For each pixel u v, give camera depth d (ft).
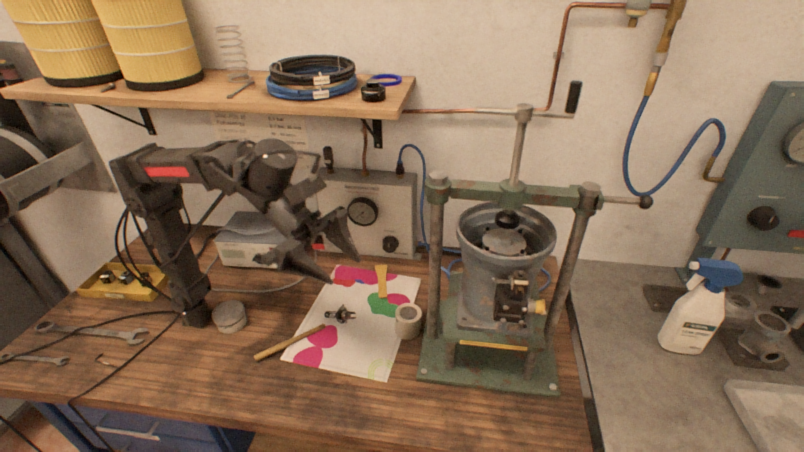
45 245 5.012
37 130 3.984
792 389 2.774
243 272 3.801
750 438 2.564
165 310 3.386
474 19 2.899
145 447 3.496
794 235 3.114
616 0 2.712
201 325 3.249
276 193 2.048
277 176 1.947
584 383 5.113
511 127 3.326
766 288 3.489
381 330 3.250
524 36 2.918
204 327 3.270
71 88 2.927
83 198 4.459
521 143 2.146
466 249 2.383
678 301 2.936
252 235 3.680
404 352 3.087
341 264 3.898
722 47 2.787
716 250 3.725
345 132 3.559
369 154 3.653
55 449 5.283
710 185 3.371
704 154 3.229
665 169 3.346
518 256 2.461
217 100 2.730
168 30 2.755
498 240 2.526
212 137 3.774
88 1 2.814
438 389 2.836
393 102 2.688
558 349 3.108
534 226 2.664
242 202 4.177
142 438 3.393
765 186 3.059
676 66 2.892
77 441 3.578
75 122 3.866
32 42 2.774
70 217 4.662
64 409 3.259
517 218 2.412
